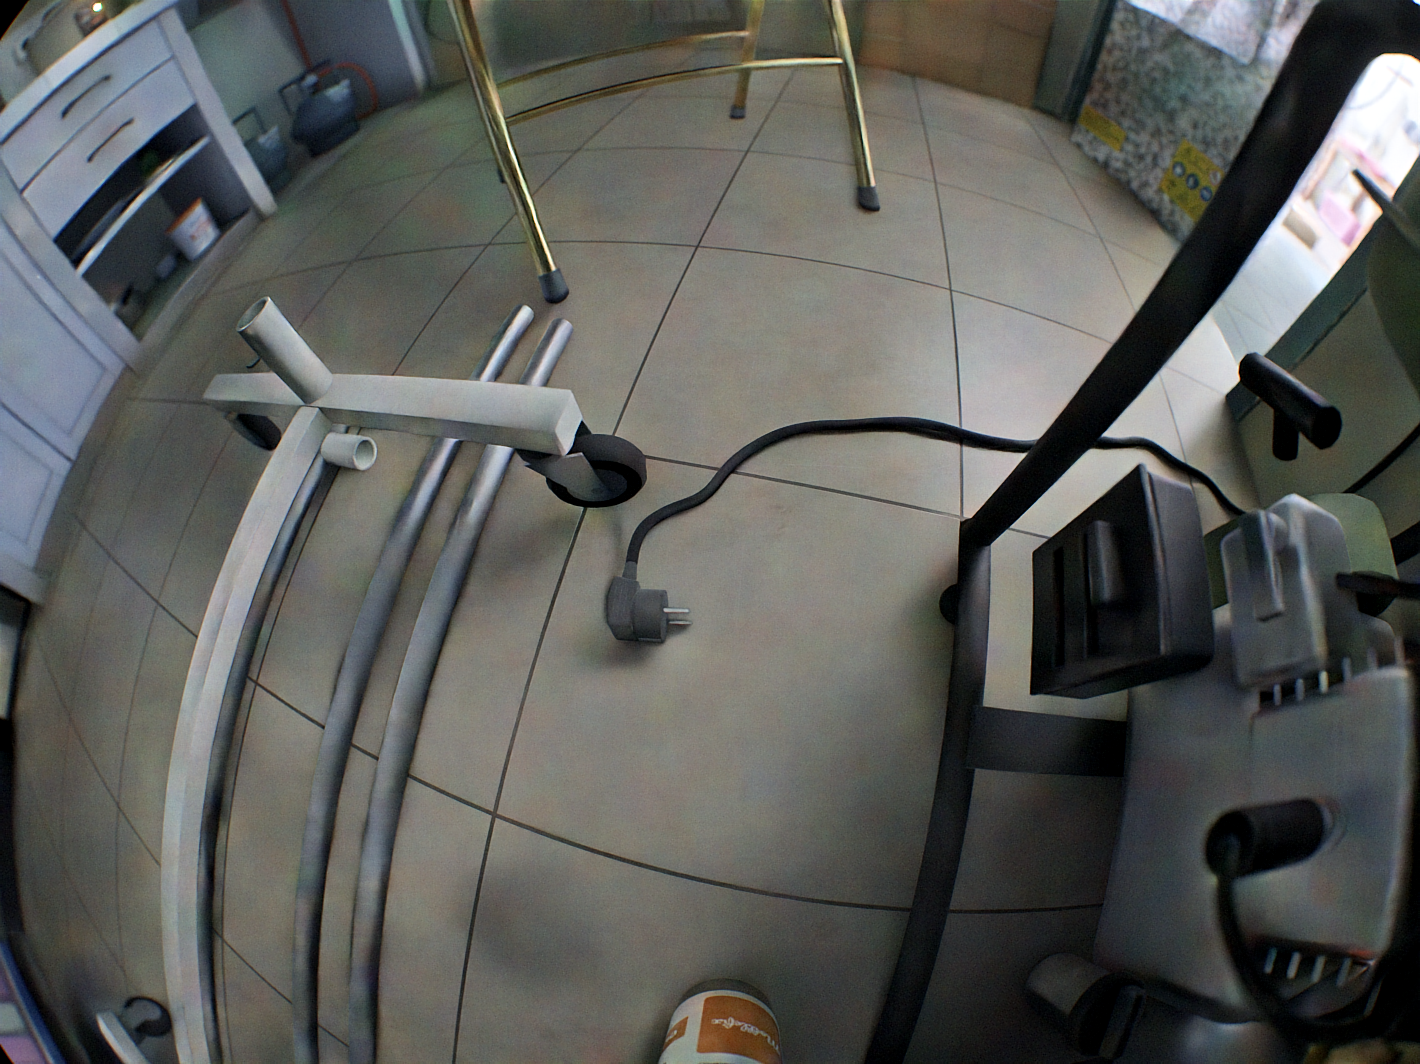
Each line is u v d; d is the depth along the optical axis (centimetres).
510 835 29.0
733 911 27.3
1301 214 82.2
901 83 85.6
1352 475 24.2
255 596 32.8
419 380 28.9
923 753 31.3
